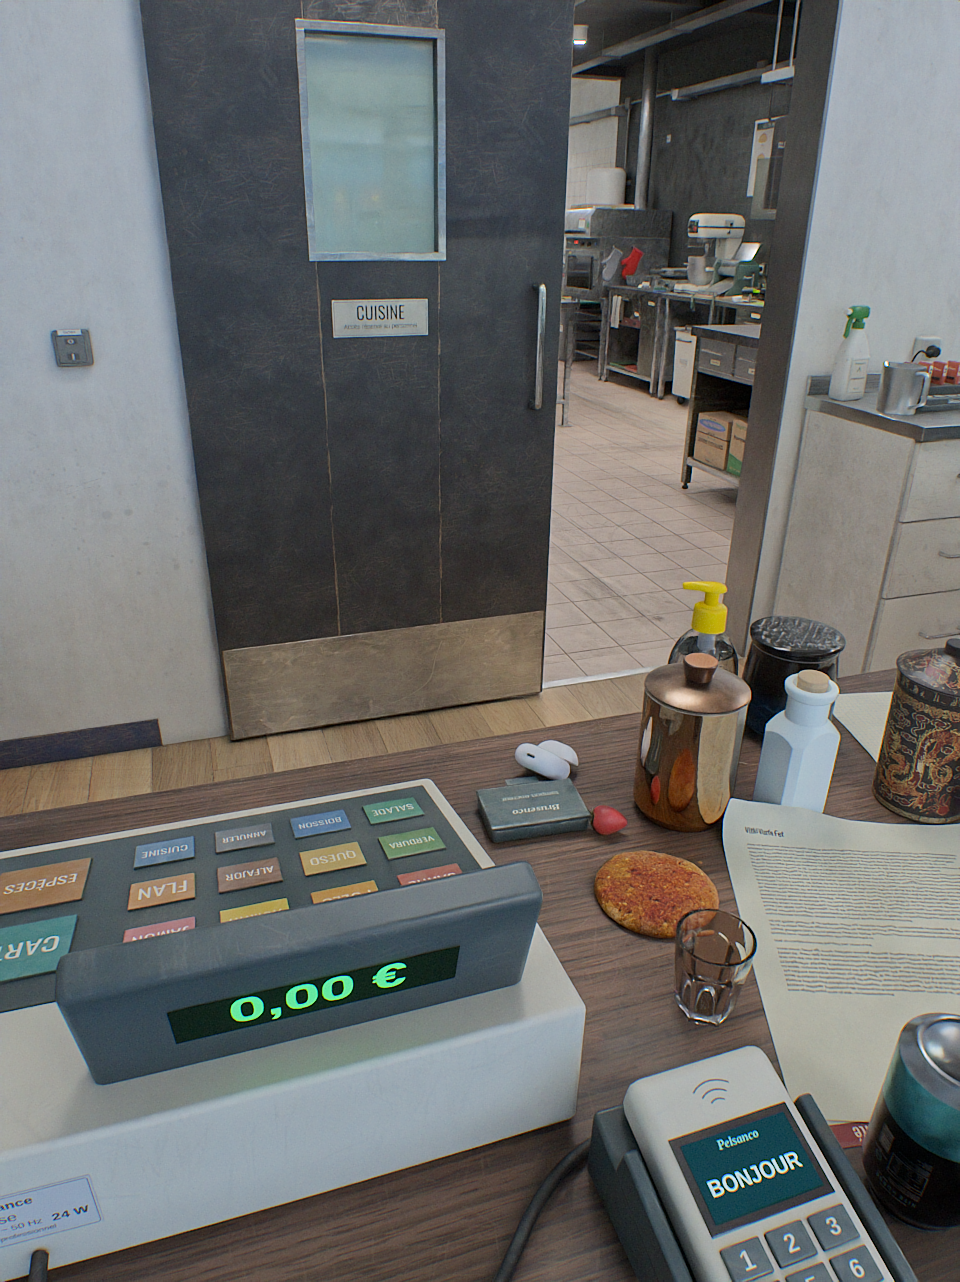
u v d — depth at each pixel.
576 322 9.034
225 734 2.523
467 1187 0.435
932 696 0.667
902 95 2.345
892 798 0.721
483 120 2.001
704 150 7.602
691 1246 0.363
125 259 1.942
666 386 8.382
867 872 0.654
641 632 3.197
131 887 0.543
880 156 2.401
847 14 2.206
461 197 2.058
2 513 2.084
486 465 2.367
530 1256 0.405
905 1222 0.414
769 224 6.920
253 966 0.356
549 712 2.660
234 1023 0.381
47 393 2.007
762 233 7.018
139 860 0.579
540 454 2.403
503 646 2.627
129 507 2.173
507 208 2.101
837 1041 0.514
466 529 2.428
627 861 0.646
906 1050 0.394
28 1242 0.377
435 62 1.932
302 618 2.386
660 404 7.485
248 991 0.367
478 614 2.555
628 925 0.598
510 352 2.255
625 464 5.517
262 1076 0.391
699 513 4.564
